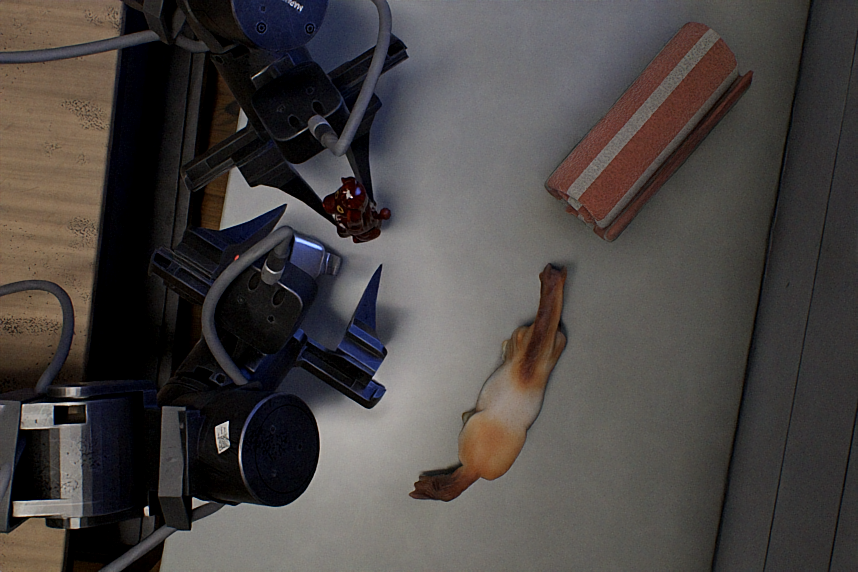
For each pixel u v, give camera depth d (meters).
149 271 0.729
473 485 1.019
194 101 1.419
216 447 0.601
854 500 0.755
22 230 1.000
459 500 1.019
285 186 0.758
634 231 1.019
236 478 0.595
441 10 1.019
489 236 1.019
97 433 0.589
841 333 0.825
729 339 1.019
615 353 1.019
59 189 1.000
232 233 0.735
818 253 0.899
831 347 0.839
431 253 1.019
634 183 0.961
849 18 0.921
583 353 1.019
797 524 0.845
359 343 0.709
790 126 1.022
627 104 0.965
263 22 0.628
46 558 1.000
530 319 1.019
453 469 1.019
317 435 0.635
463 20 1.019
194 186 0.740
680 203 1.019
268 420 0.605
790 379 0.911
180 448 0.607
